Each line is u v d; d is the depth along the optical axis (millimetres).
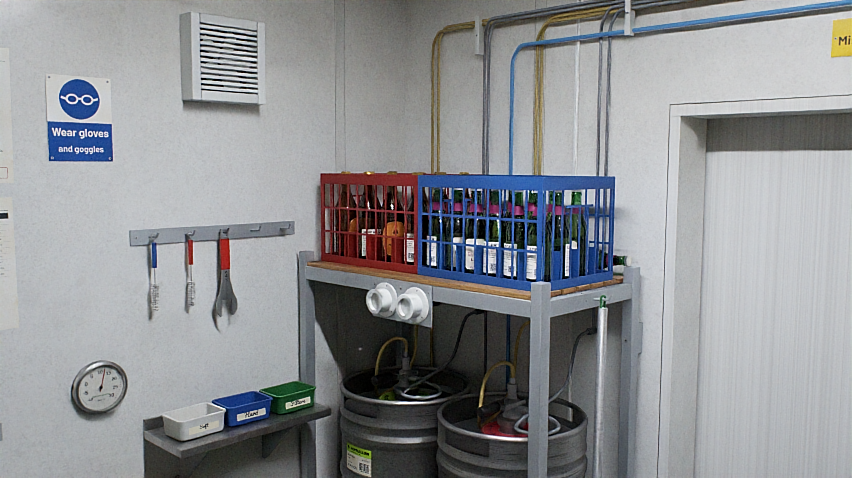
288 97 2239
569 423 2116
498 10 2277
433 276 1972
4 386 1743
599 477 1846
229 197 2122
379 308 1977
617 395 2079
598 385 1825
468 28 2362
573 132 2123
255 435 1999
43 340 1796
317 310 2369
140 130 1928
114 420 1932
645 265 1996
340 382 2456
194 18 1947
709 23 1838
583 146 2103
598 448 1838
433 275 1972
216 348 2126
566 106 2133
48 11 1754
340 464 2285
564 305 1742
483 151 2332
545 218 1726
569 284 1809
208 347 2108
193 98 1961
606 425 2109
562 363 2198
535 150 2197
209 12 2041
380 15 2470
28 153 1745
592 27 2060
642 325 2009
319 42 2305
